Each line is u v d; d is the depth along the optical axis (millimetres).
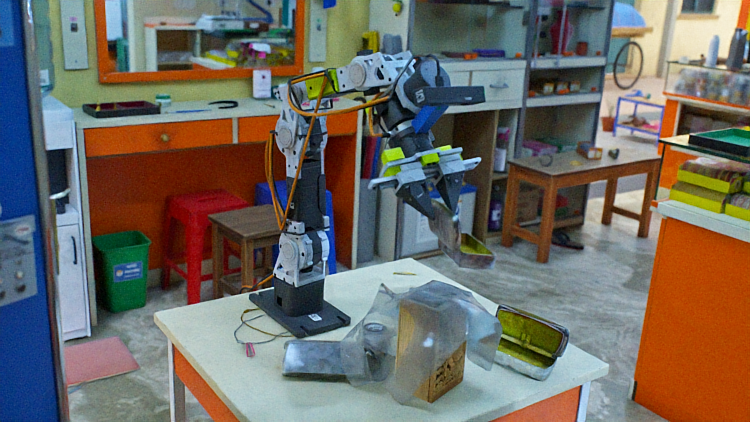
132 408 2516
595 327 3277
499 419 1294
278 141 1441
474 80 3803
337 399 1244
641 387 2674
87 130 2832
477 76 3807
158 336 3007
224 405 1324
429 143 1201
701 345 2452
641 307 3503
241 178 3583
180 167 3390
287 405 1220
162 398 2583
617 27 9990
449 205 1193
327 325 1470
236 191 3587
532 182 3967
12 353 884
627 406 2676
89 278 2996
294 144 1405
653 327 2597
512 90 3976
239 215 3102
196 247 3159
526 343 1397
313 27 3575
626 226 4664
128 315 3172
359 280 1726
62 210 2760
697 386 2485
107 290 3143
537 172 3892
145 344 2940
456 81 3736
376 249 3977
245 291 2968
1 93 806
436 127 4187
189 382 1468
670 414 2588
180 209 3192
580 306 3481
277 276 1514
